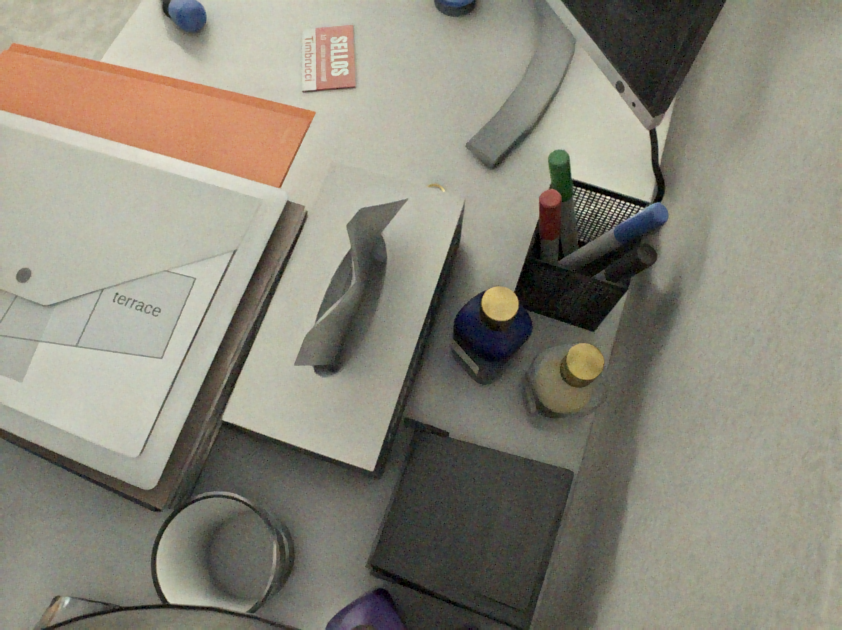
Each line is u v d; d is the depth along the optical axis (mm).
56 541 472
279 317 457
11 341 427
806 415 221
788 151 320
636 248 403
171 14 624
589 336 522
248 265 446
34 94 516
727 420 291
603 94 608
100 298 437
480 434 496
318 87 615
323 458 463
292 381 440
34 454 475
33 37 1613
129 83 516
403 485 431
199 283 439
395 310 457
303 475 487
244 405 435
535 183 574
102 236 453
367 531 472
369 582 459
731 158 425
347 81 616
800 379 234
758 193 349
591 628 386
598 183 573
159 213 459
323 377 469
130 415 407
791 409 233
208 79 625
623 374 550
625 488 423
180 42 644
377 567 412
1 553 469
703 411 327
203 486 486
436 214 484
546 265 442
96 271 443
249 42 641
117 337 427
